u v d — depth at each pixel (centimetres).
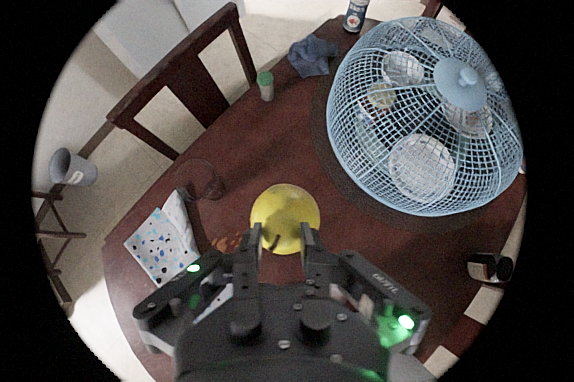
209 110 68.5
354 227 54.3
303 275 52.8
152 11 109.5
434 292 50.0
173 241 55.4
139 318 8.2
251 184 57.9
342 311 8.9
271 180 57.8
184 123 147.1
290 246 17.6
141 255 54.8
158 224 56.9
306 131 59.9
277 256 54.0
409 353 8.7
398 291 9.7
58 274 128.5
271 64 152.6
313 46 59.6
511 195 53.2
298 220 18.4
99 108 131.2
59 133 117.0
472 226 52.5
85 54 99.2
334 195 56.1
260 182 57.8
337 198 55.9
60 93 101.1
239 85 150.5
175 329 8.6
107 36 98.3
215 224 56.3
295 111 61.3
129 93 47.2
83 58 99.9
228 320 8.5
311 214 19.7
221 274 12.7
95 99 124.6
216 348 7.3
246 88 149.7
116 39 104.1
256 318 7.7
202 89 62.1
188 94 59.7
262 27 160.2
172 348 7.8
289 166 58.3
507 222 51.8
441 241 52.3
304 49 60.6
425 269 51.3
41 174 120.2
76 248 134.2
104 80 121.1
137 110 50.3
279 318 8.7
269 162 58.8
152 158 143.4
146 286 54.0
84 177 131.5
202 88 61.9
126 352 119.3
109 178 142.6
